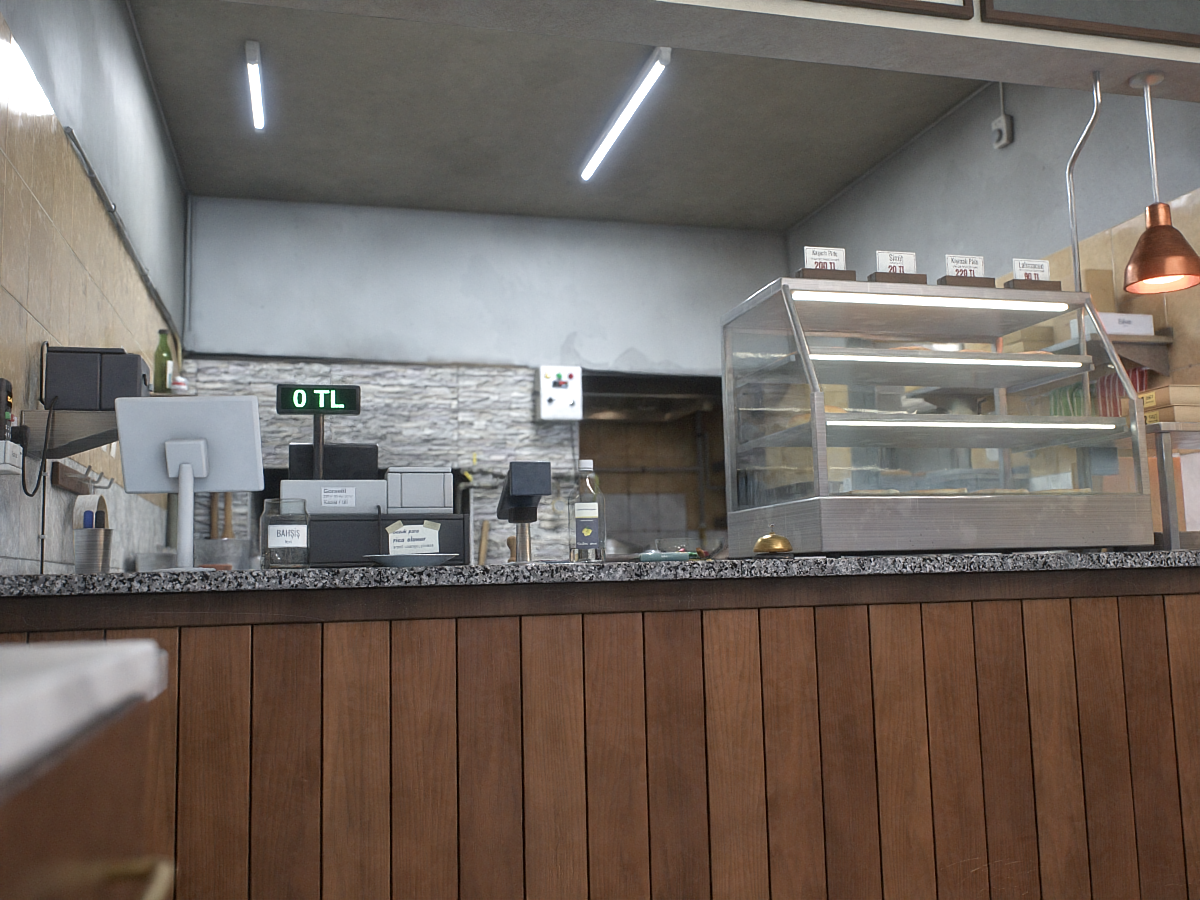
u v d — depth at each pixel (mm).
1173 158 3433
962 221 4542
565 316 5825
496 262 5764
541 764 2078
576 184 5381
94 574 1880
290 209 5525
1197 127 3341
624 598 2147
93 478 3107
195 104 4390
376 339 5558
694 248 6059
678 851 2126
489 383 5566
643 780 2123
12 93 2240
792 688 2223
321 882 1972
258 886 1929
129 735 701
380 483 2310
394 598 2036
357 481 2299
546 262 5834
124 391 2388
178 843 1904
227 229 5435
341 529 2254
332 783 1979
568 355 5804
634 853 2102
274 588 1951
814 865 2190
